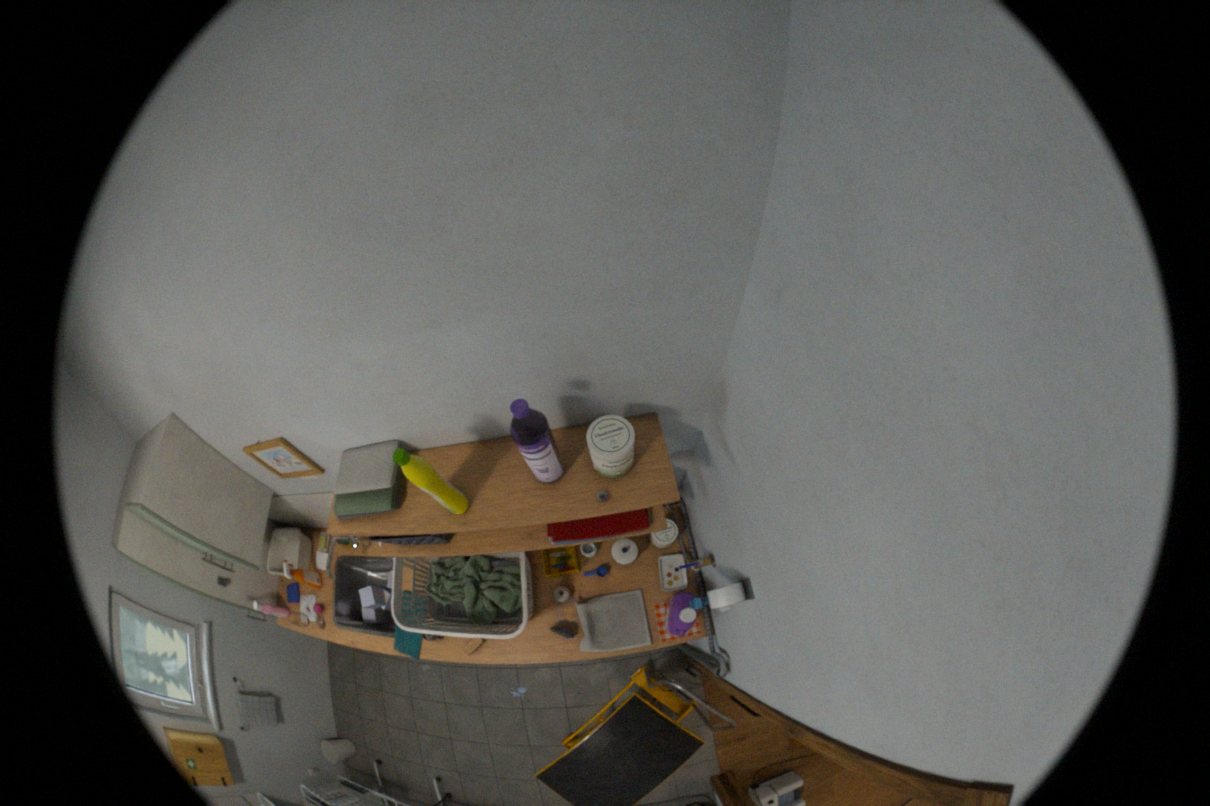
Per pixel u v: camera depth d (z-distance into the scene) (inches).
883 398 11.35
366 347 20.35
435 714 54.85
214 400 17.64
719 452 34.51
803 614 18.63
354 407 25.23
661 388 31.28
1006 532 4.76
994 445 5.64
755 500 26.61
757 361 23.14
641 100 11.23
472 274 18.16
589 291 21.06
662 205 16.57
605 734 39.78
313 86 5.19
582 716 58.08
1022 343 4.11
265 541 42.36
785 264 16.81
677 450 43.05
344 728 44.16
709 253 19.72
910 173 6.35
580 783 33.06
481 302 20.04
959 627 5.84
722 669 34.18
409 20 4.79
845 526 14.61
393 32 5.00
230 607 30.74
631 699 43.94
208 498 20.31
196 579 18.56
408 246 15.35
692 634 42.27
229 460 26.24
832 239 12.23
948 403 7.72
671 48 8.76
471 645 40.27
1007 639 3.25
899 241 8.33
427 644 40.70
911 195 6.81
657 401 32.96
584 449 32.22
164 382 11.60
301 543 45.42
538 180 14.26
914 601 8.83
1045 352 3.24
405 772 40.20
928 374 8.57
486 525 27.91
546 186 14.64
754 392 24.49
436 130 10.46
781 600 22.14
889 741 6.83
